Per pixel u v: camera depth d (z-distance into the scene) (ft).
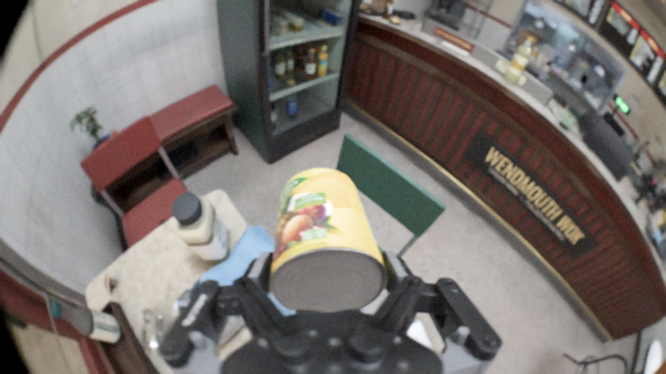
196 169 4.841
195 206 1.138
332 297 0.469
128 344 0.893
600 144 2.659
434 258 4.539
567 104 5.895
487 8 6.981
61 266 0.963
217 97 4.197
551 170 3.455
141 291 1.219
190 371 0.169
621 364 2.251
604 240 2.840
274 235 4.288
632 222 2.087
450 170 5.350
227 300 0.327
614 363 2.426
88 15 1.106
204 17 3.265
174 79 3.713
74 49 1.252
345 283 0.450
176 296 1.308
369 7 5.286
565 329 3.589
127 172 3.039
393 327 0.253
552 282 4.438
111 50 2.051
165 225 1.620
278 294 0.437
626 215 2.194
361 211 0.572
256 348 0.220
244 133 5.589
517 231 4.655
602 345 3.048
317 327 0.272
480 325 0.256
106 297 1.037
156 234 1.546
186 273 1.441
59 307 0.367
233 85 4.523
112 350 0.778
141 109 3.436
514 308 3.977
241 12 2.775
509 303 4.049
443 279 0.378
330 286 0.447
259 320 0.249
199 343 0.207
